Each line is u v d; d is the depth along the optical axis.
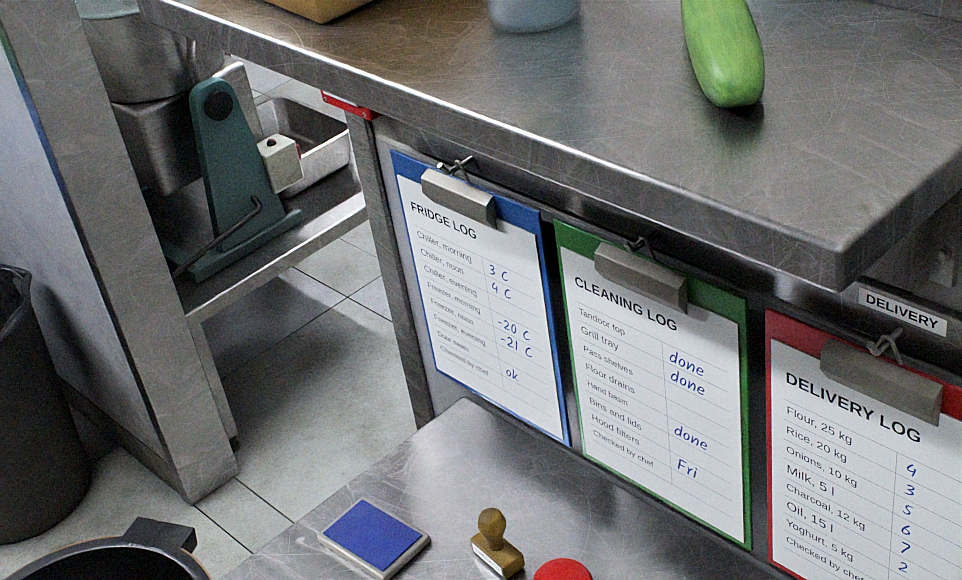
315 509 1.482
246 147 2.748
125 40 2.582
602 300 1.232
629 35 0.881
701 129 0.764
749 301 1.132
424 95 0.852
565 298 1.281
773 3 0.888
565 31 0.900
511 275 1.328
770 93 0.787
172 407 2.679
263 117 3.225
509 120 0.805
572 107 0.808
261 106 3.212
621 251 1.172
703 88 0.780
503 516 1.344
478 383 1.500
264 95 4.437
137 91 2.650
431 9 0.965
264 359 3.213
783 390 1.105
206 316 2.722
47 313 2.894
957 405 0.969
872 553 1.129
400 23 0.952
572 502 1.434
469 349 1.475
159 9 1.073
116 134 2.359
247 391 3.118
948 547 1.054
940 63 0.787
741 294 1.135
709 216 0.706
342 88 0.922
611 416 1.326
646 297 1.179
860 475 1.088
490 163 1.294
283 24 0.980
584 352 1.302
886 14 0.850
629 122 0.782
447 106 0.838
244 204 2.798
